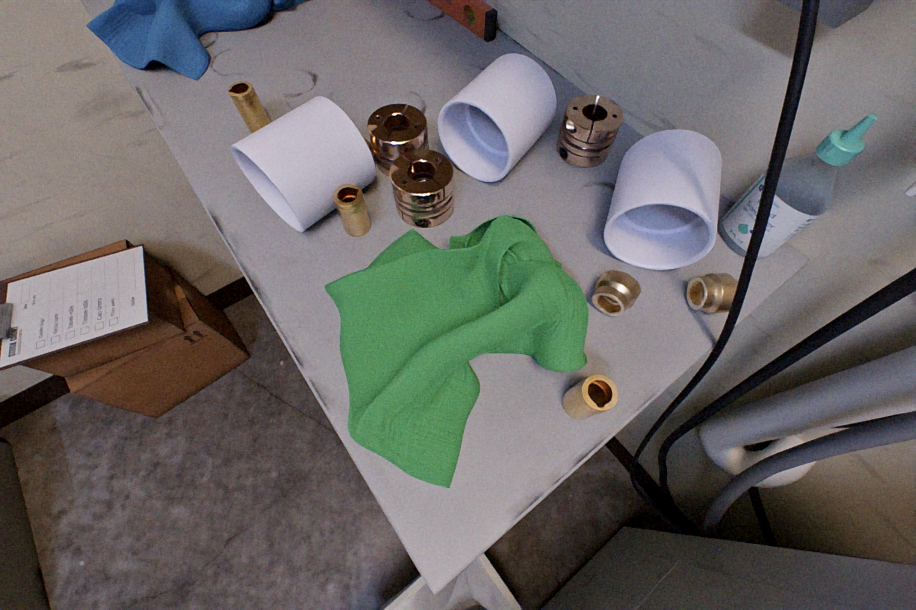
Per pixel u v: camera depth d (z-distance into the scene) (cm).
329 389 35.9
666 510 110.5
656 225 44.6
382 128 44.0
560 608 90.4
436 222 44.1
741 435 58.4
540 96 42.7
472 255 35.9
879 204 36.6
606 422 35.2
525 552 107.5
